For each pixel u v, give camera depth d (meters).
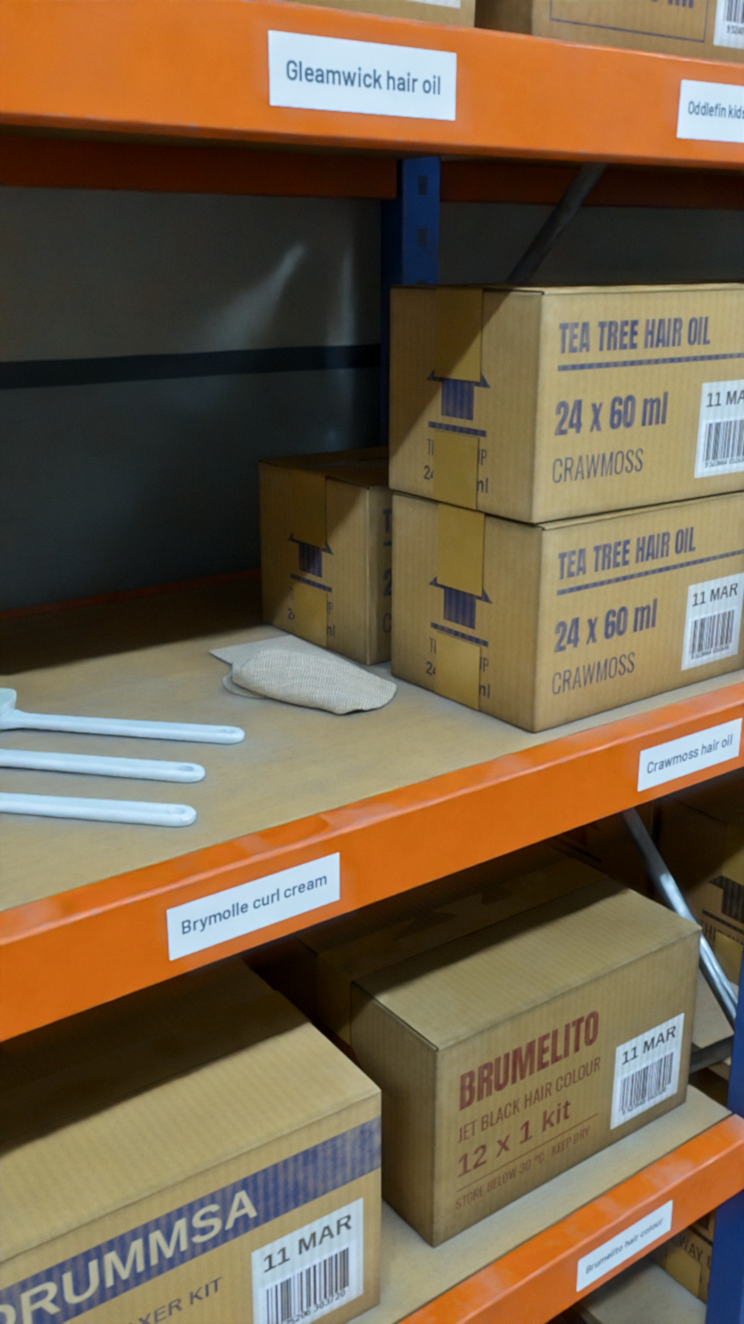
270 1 0.559
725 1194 1.088
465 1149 0.957
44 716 0.859
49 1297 0.742
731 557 0.941
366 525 0.958
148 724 0.849
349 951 1.032
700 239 1.628
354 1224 0.877
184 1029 0.920
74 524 1.202
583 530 0.832
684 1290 1.464
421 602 0.924
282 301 1.277
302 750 0.826
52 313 1.137
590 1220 0.995
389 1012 0.954
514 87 0.650
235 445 1.287
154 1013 0.941
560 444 0.803
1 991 0.603
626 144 0.707
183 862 0.672
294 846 0.693
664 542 0.888
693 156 0.741
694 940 1.073
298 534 1.035
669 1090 1.109
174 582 1.243
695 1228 1.432
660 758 0.873
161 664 0.998
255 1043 0.906
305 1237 0.852
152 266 1.183
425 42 0.610
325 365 1.328
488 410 0.822
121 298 1.173
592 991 1.004
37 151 1.033
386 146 0.627
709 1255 1.422
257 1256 0.831
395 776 0.786
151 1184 0.770
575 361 0.792
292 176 1.179
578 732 0.861
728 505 0.923
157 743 0.838
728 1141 1.084
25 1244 0.725
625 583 0.872
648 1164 1.059
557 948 1.039
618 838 1.411
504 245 1.434
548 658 0.843
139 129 0.547
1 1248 0.722
